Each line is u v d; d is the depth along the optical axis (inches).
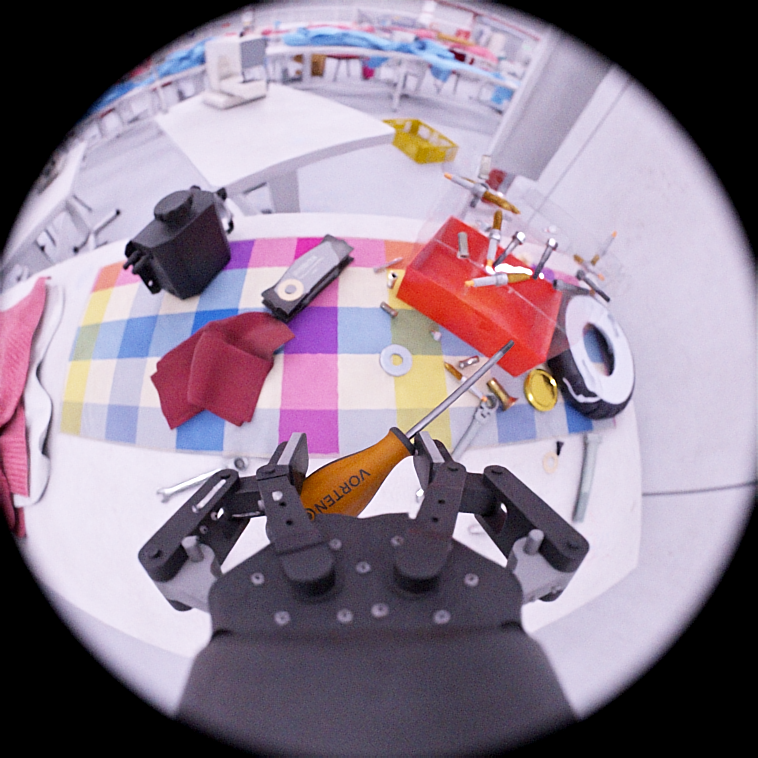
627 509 14.21
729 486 7.44
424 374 14.72
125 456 10.83
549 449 14.61
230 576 2.10
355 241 16.73
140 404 11.80
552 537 2.54
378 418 13.69
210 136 20.02
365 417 13.61
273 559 2.44
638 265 17.54
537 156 33.55
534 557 2.59
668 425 15.26
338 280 15.64
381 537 2.90
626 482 14.84
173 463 11.38
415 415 14.00
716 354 10.08
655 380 17.05
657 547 13.32
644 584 13.00
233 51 13.31
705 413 11.21
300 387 13.56
